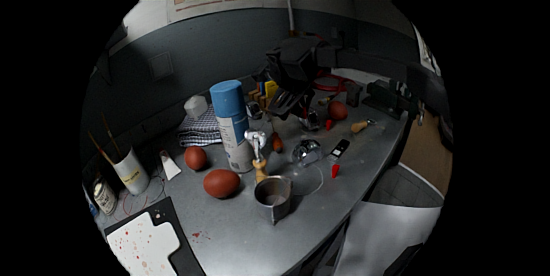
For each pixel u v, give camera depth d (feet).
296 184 1.245
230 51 2.221
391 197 3.934
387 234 0.993
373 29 3.449
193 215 1.098
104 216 0.960
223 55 2.188
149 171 1.486
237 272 0.773
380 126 1.677
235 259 0.842
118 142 1.609
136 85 1.603
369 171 1.231
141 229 0.923
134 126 1.721
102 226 0.831
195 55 1.946
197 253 0.867
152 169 1.507
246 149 1.265
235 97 1.034
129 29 1.122
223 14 1.866
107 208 0.962
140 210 1.110
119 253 0.648
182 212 1.117
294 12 2.490
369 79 2.782
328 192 1.151
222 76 2.330
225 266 0.804
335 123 1.797
